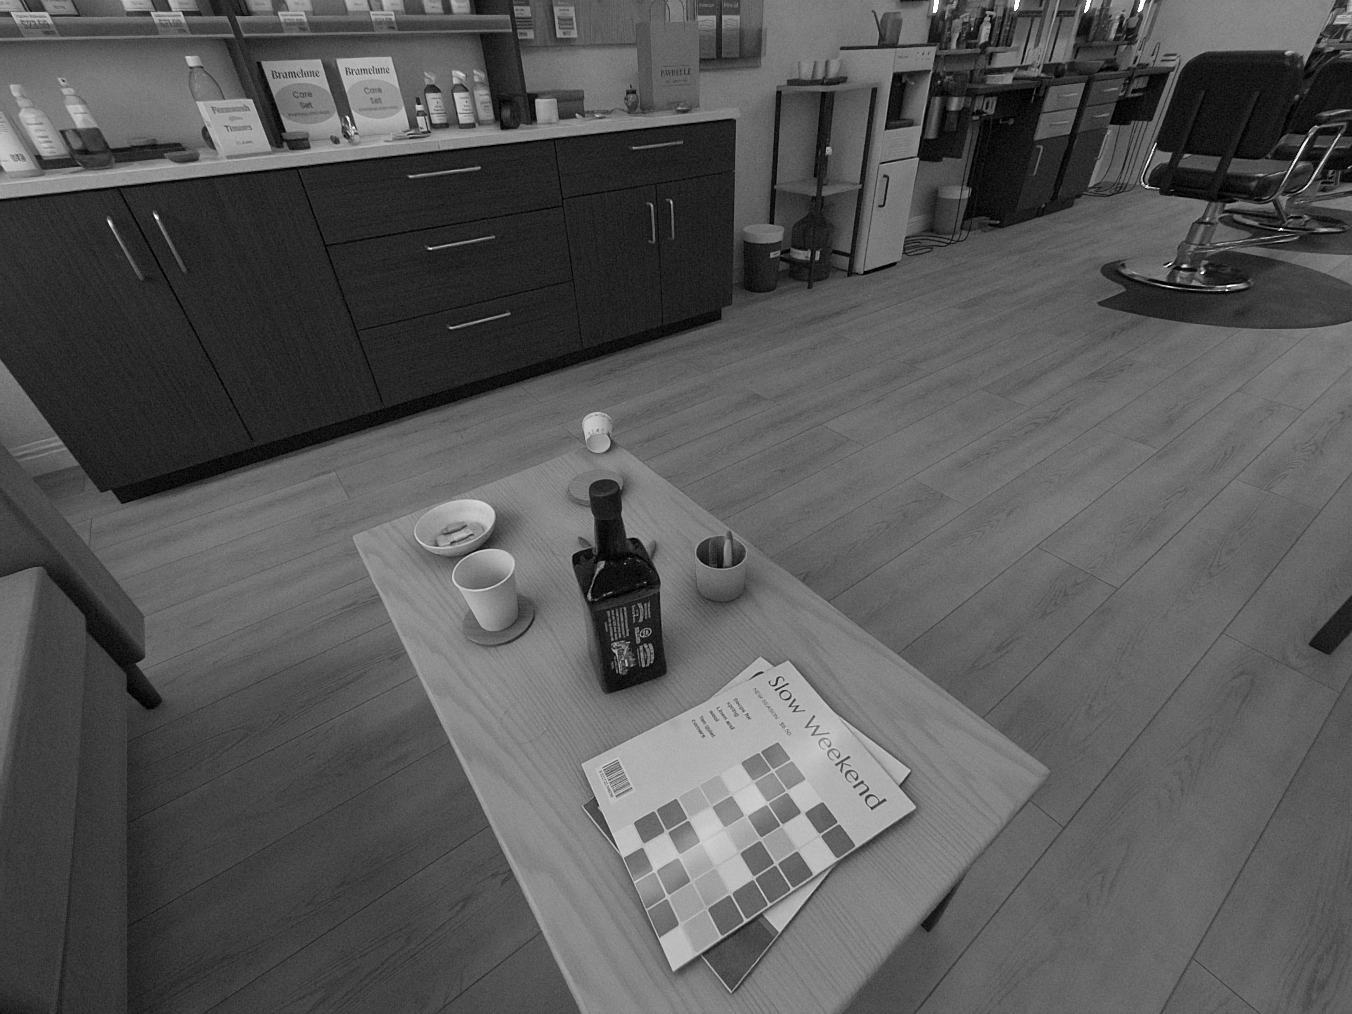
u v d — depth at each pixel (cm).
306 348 187.8
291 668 131.6
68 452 200.5
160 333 165.2
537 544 95.7
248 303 173.7
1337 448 186.6
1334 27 600.5
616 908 54.5
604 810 60.7
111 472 173.1
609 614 65.0
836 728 67.1
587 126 206.0
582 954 51.8
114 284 155.2
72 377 158.7
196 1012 84.0
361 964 87.9
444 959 88.0
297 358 187.6
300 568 157.8
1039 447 192.6
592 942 52.5
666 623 81.6
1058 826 100.0
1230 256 344.7
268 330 179.7
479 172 193.7
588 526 98.9
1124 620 134.7
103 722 94.5
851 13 303.0
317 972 87.3
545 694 73.1
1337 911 89.2
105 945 71.5
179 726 120.9
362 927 91.6
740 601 84.4
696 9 253.8
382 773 111.4
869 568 150.7
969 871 95.1
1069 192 436.1
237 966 88.2
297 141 169.7
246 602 148.3
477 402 230.9
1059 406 213.5
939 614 137.9
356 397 203.3
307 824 104.4
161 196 152.8
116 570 159.5
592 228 225.2
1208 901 90.7
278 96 181.6
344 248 181.4
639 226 236.4
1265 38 433.7
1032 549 154.4
